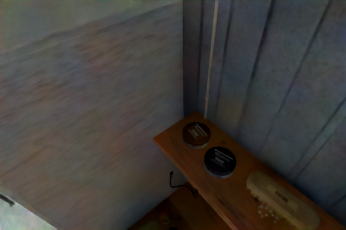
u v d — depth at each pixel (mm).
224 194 536
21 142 461
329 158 420
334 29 312
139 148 754
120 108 588
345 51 314
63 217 704
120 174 772
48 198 610
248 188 539
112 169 724
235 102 564
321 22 325
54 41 383
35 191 564
